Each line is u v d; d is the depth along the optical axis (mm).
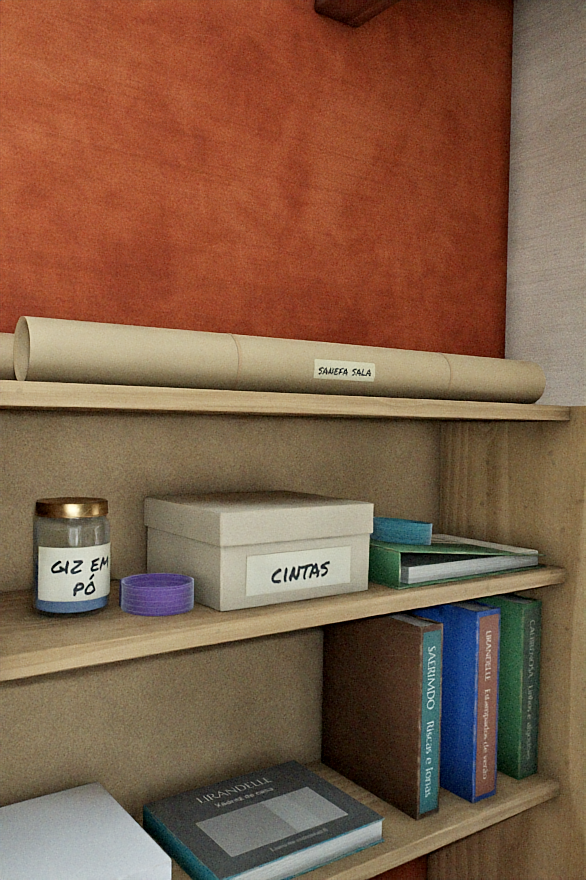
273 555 869
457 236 1361
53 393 682
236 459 1096
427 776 1027
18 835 839
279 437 1138
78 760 974
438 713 1035
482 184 1394
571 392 1329
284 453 1144
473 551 1059
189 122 1048
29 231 929
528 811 1187
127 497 1001
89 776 984
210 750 1087
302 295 1168
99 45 971
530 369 1093
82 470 965
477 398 1049
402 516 1289
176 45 1033
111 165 986
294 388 878
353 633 1125
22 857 797
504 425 1223
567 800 1131
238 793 1023
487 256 1409
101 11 971
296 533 884
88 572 797
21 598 880
